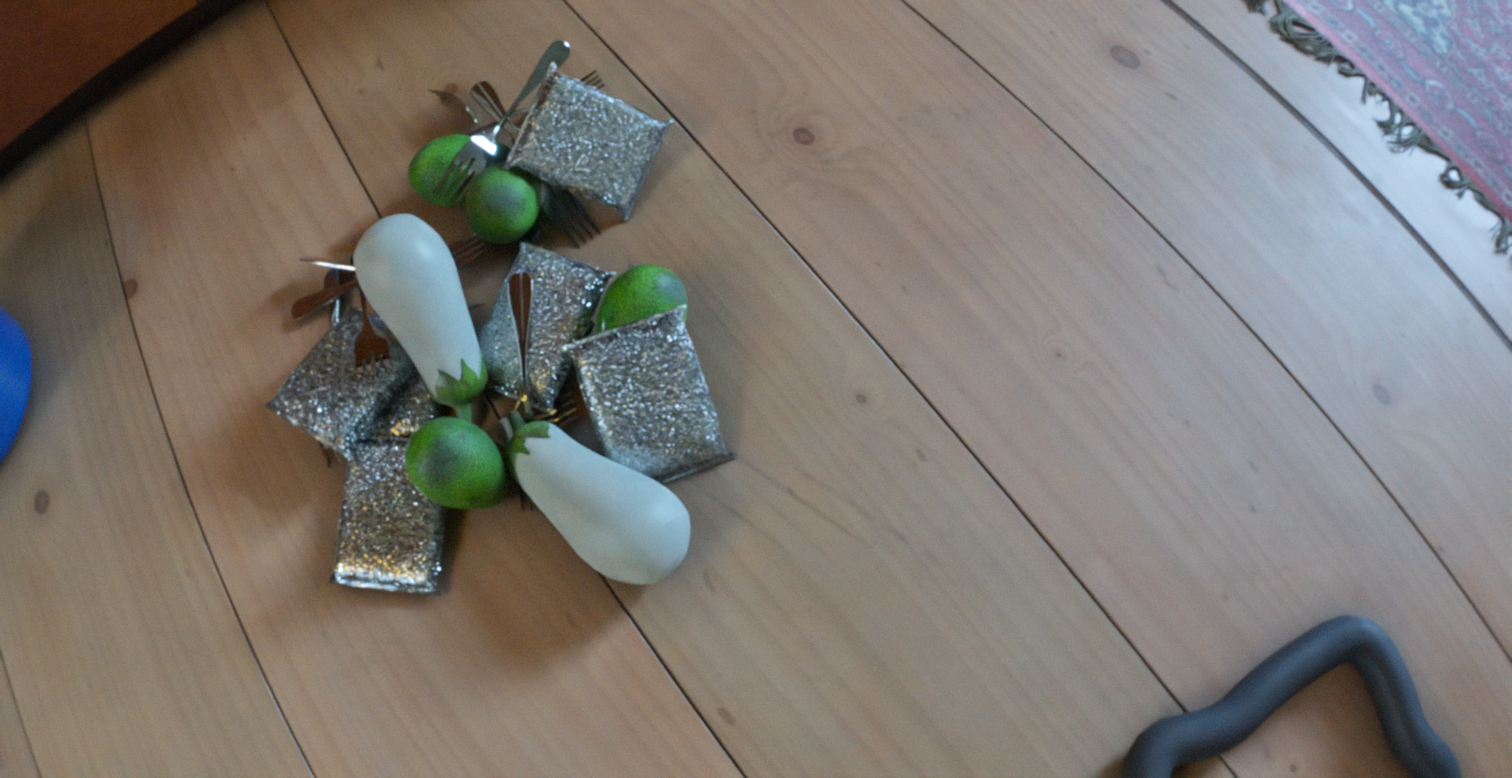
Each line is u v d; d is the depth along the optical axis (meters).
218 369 0.813
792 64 0.938
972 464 0.750
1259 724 0.617
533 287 0.785
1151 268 0.823
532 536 0.737
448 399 0.748
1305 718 0.642
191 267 0.866
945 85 0.921
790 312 0.814
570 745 0.666
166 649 0.696
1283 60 0.941
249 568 0.728
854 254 0.837
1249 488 0.729
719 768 0.656
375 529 0.720
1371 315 0.796
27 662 0.686
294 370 0.753
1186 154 0.880
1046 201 0.857
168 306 0.847
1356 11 0.975
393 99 0.945
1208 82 0.923
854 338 0.802
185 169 0.926
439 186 0.820
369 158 0.911
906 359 0.792
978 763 0.650
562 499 0.683
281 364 0.812
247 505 0.753
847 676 0.683
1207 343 0.789
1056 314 0.806
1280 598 0.687
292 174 0.909
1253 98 0.914
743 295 0.823
